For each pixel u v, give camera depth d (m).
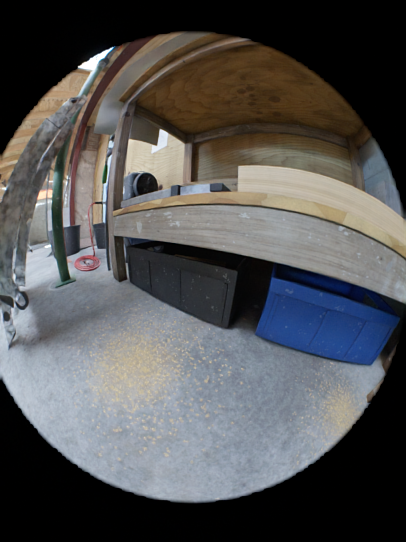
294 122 0.273
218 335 0.269
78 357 0.154
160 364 0.194
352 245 0.078
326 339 0.142
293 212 0.127
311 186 0.106
